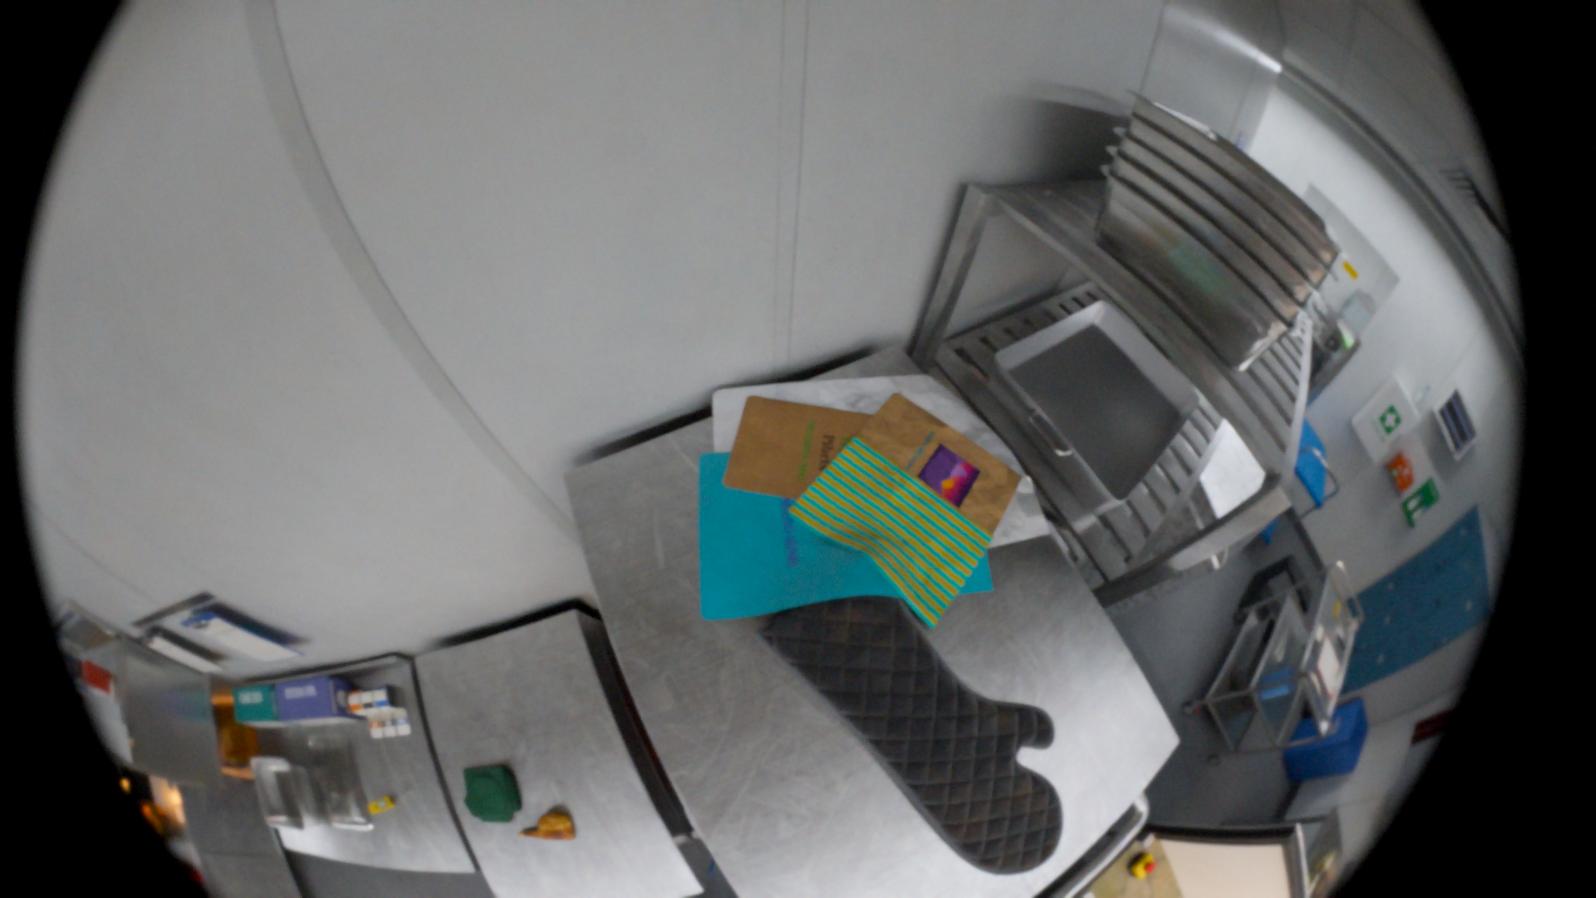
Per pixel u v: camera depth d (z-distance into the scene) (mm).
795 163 406
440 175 252
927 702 328
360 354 306
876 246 550
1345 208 872
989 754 287
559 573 823
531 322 397
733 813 281
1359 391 1062
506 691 733
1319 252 167
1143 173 332
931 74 377
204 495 227
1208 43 451
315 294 240
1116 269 437
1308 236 175
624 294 431
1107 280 400
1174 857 349
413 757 617
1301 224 178
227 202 132
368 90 170
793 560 442
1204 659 1353
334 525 413
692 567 445
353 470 382
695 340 529
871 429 555
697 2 248
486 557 655
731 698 358
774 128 366
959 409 586
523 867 449
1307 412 1573
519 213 314
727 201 406
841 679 347
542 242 345
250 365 222
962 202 556
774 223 452
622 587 426
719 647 391
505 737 660
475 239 307
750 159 382
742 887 226
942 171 496
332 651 633
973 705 322
